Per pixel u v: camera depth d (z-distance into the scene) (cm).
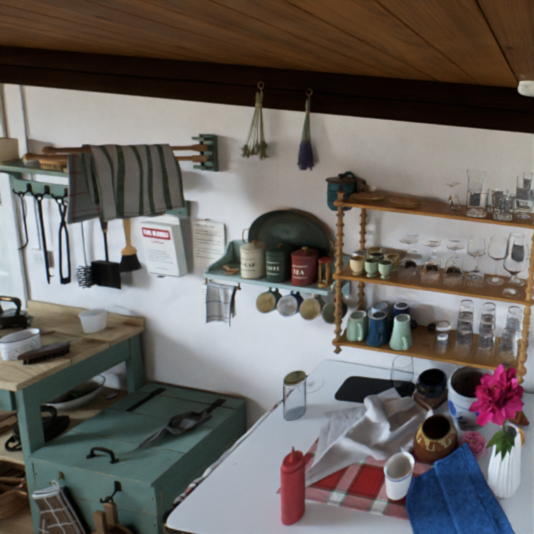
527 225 108.1
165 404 144.6
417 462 103.4
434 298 135.5
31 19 84.1
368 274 119.6
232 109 133.7
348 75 128.1
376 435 110.8
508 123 123.7
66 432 135.0
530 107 122.3
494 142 124.1
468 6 46.6
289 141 133.0
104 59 138.1
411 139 127.4
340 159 131.6
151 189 117.9
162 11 64.7
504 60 78.6
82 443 125.3
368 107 128.7
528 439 115.1
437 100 125.6
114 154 107.2
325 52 90.0
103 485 118.3
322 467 98.5
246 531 82.8
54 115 142.6
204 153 135.7
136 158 111.5
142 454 123.4
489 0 43.9
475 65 87.9
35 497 118.9
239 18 64.4
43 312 154.3
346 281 134.5
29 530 133.5
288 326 145.0
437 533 85.6
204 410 140.6
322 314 128.5
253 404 152.7
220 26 72.2
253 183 137.2
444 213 112.4
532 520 90.9
